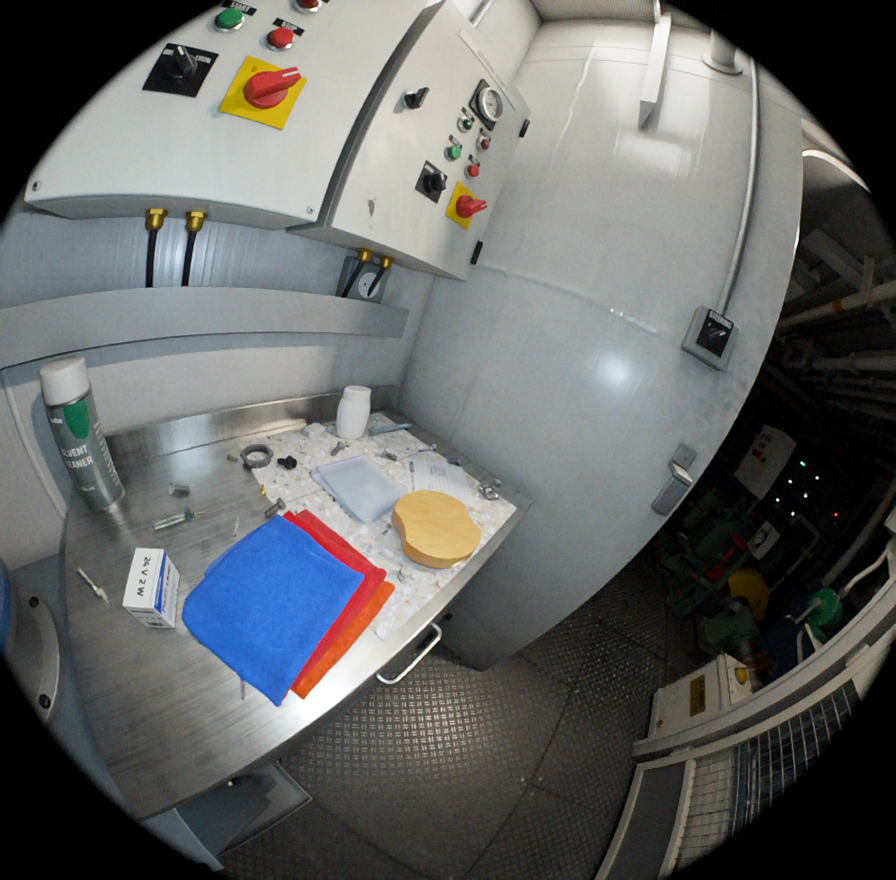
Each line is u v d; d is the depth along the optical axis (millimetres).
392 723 593
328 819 226
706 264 271
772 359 1390
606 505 489
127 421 232
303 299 355
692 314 317
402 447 568
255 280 310
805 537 1904
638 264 349
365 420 526
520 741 592
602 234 367
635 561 1748
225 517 273
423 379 694
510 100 228
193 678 113
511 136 294
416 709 662
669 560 1625
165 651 115
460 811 331
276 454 412
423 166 250
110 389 193
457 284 574
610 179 312
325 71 88
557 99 274
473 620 794
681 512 2014
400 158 223
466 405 637
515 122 273
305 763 375
